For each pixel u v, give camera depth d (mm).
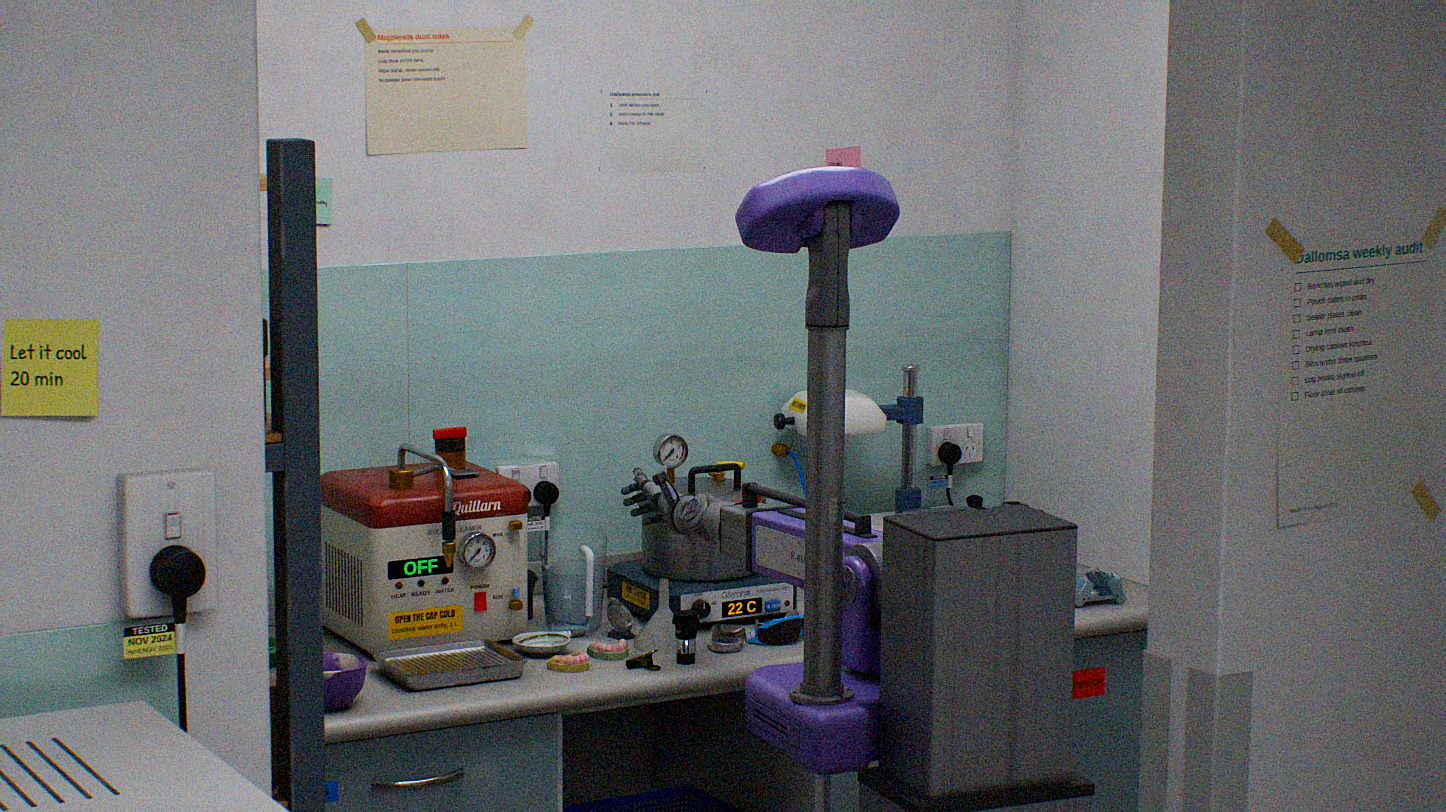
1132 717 4953
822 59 5131
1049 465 5340
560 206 4915
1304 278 2845
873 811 3801
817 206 3688
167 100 2237
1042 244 5306
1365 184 2867
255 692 2351
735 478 4815
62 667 2259
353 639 4581
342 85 4682
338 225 4717
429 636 4549
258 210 2288
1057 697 3760
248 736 2354
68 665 2261
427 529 4518
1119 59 5057
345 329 4745
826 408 3748
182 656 2265
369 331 4767
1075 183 5201
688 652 4515
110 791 2005
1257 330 2826
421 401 4834
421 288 4802
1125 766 4962
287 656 2536
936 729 3689
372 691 4343
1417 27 2870
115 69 2212
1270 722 2915
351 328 4750
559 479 4989
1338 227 2858
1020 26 5316
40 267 2207
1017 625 3716
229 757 2348
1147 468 5076
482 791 4336
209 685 2330
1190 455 2881
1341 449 2904
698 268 5063
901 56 5214
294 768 2554
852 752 3777
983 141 5333
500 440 4920
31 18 2174
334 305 4728
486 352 4881
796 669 3981
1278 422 2858
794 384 5201
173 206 2252
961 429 5373
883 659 3797
